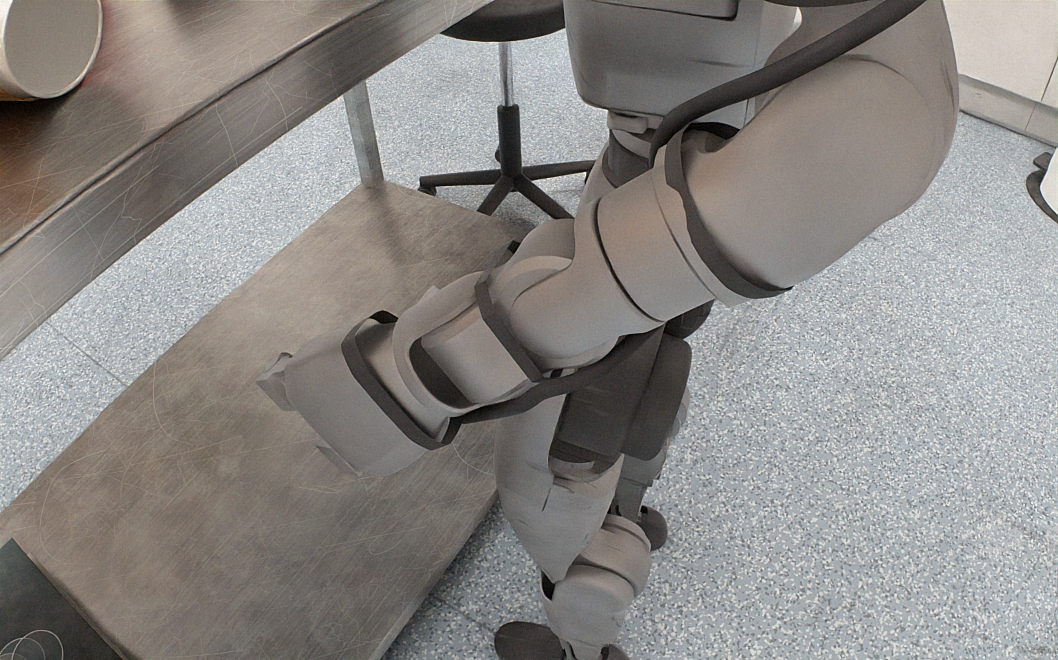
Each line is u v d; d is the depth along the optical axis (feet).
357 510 3.078
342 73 1.253
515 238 4.306
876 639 3.189
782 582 3.443
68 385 4.439
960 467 3.838
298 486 3.163
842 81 0.682
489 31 3.912
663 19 1.043
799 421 4.126
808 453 3.970
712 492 3.828
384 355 1.132
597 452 1.596
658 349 1.506
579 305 0.925
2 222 0.825
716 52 1.069
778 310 4.755
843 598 3.356
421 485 3.163
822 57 0.650
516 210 5.554
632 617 3.362
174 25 1.249
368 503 3.102
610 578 2.200
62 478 3.172
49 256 0.865
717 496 3.809
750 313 4.742
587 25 1.111
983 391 4.213
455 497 3.119
